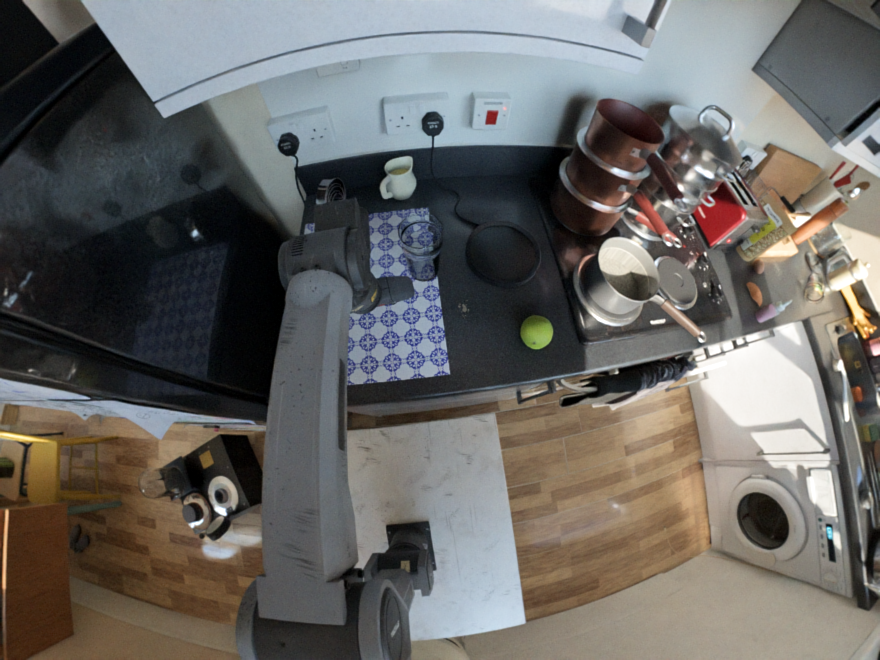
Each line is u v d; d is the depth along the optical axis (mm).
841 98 237
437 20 205
